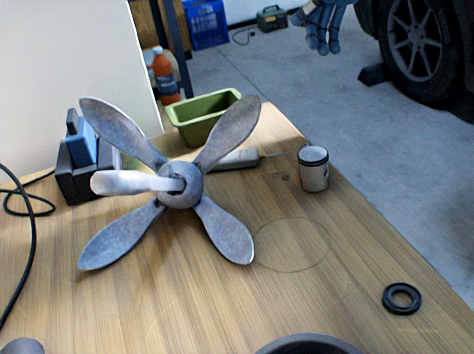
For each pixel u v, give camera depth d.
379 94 2.722
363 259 0.529
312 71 3.117
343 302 0.486
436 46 2.394
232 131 0.595
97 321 0.517
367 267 0.519
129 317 0.515
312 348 0.421
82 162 0.689
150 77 2.123
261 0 4.003
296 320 0.478
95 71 0.777
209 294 0.524
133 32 0.763
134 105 0.829
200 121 0.742
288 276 0.527
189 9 3.572
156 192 0.600
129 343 0.487
